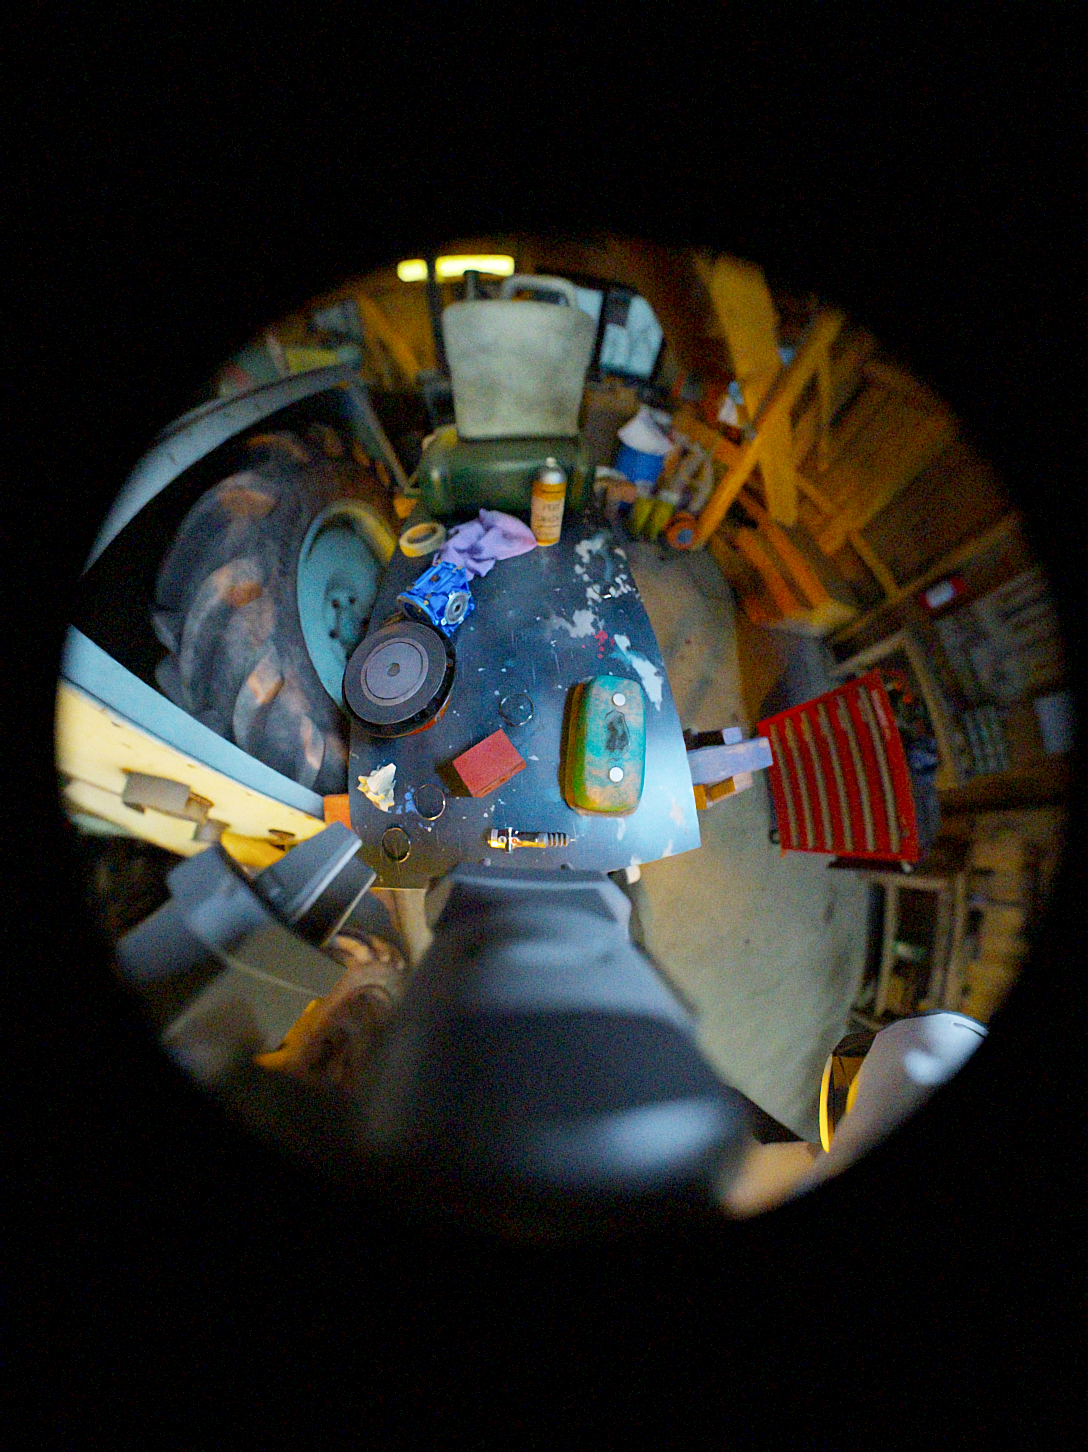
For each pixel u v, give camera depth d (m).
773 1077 0.724
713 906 1.100
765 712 1.438
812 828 0.882
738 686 1.452
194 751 0.113
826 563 1.425
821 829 0.835
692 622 1.530
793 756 1.008
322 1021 0.287
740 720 1.389
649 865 1.126
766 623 1.596
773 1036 0.853
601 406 1.130
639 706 0.349
